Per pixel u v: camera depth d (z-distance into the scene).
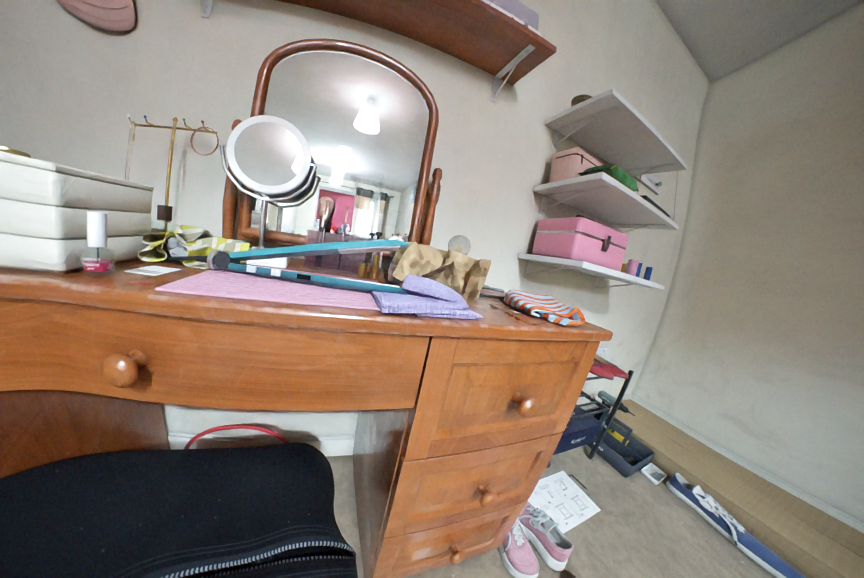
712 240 1.032
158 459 0.249
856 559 0.579
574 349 0.379
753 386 0.817
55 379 0.179
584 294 1.006
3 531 0.169
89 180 0.192
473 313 0.307
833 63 0.788
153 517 0.191
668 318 1.268
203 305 0.204
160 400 0.218
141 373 0.207
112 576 0.151
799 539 0.574
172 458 0.257
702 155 1.060
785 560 0.568
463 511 0.411
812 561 0.548
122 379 0.173
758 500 0.649
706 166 1.045
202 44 0.452
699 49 0.885
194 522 0.196
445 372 0.310
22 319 0.162
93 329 0.184
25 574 0.158
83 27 0.379
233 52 0.480
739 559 0.544
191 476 0.240
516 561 0.493
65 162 0.420
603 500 0.712
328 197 0.526
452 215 0.743
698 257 1.111
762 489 0.695
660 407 1.219
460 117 0.675
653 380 1.301
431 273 0.371
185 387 0.224
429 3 0.452
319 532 0.214
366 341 0.268
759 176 0.852
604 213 0.830
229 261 0.303
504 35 0.502
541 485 0.793
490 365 0.340
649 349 1.354
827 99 0.777
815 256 0.737
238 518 0.211
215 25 0.447
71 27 0.376
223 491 0.232
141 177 0.490
